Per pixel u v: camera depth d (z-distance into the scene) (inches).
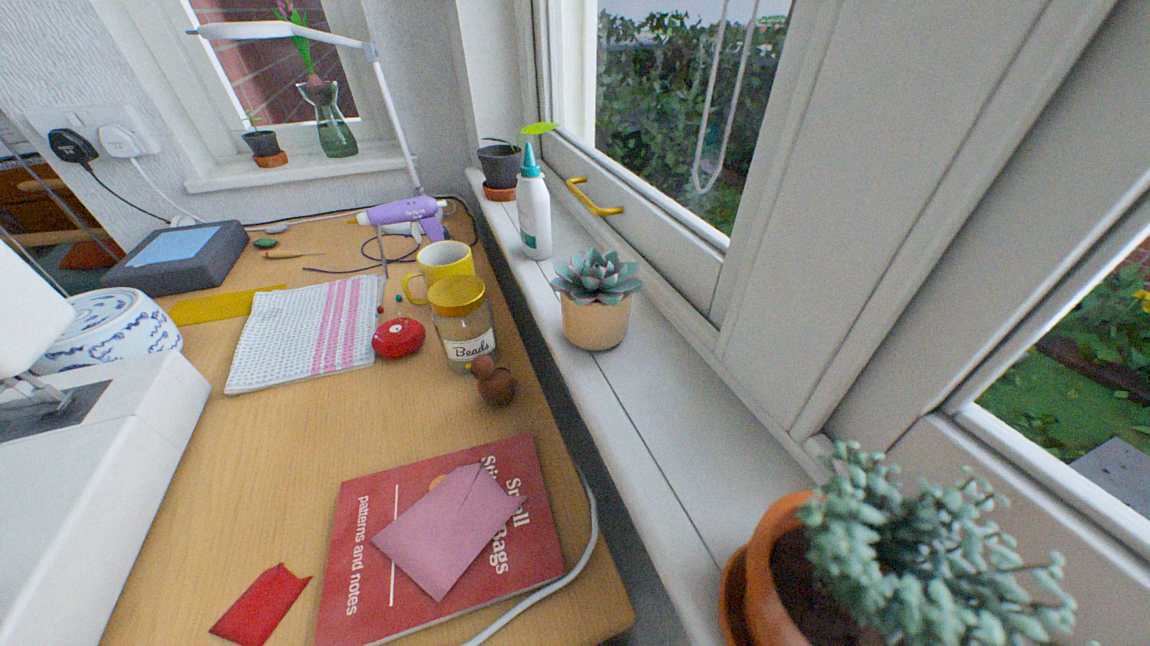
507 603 12.64
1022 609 7.90
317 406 18.93
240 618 12.29
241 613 12.39
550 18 24.91
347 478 16.03
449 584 12.55
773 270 10.93
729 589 9.09
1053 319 6.90
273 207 35.60
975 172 6.42
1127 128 5.34
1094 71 5.48
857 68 7.66
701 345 15.33
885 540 6.27
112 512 13.05
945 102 6.53
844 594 5.26
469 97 30.48
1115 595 6.57
